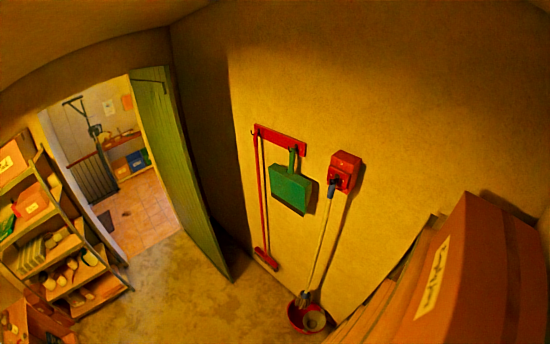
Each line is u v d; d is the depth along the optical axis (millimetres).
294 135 938
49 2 182
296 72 768
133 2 537
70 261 1286
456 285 196
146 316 1557
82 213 1454
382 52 495
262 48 831
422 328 212
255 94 1010
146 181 3498
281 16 677
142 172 3752
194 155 2193
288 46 731
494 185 367
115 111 3269
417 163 562
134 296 1723
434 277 304
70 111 2552
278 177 1017
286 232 1393
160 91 872
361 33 510
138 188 3327
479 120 357
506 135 300
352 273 1042
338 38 573
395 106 546
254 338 1486
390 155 629
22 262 755
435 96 437
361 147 706
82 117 2788
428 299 267
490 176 373
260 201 1349
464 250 236
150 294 1780
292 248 1435
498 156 338
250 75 972
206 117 1553
